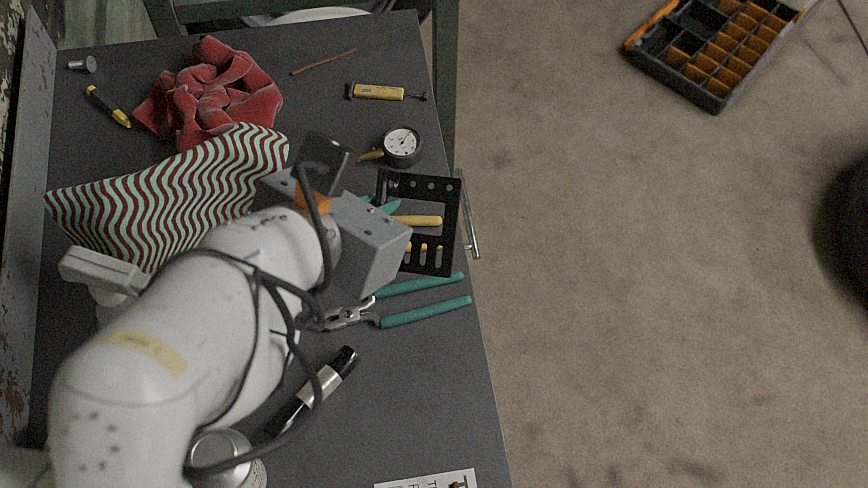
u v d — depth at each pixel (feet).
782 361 6.437
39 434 3.132
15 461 1.622
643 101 7.671
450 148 5.624
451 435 3.134
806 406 6.263
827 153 7.392
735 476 6.008
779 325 6.584
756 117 7.584
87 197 2.907
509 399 6.284
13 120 3.609
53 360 3.275
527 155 7.374
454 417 3.167
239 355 1.794
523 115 7.589
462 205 4.014
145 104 3.829
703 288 6.741
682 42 7.939
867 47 7.997
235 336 1.773
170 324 1.622
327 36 4.102
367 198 2.787
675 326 6.578
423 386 3.227
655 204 7.129
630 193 7.182
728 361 6.436
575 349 6.482
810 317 6.618
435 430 3.143
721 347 6.492
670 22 7.876
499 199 7.150
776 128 7.524
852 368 6.411
